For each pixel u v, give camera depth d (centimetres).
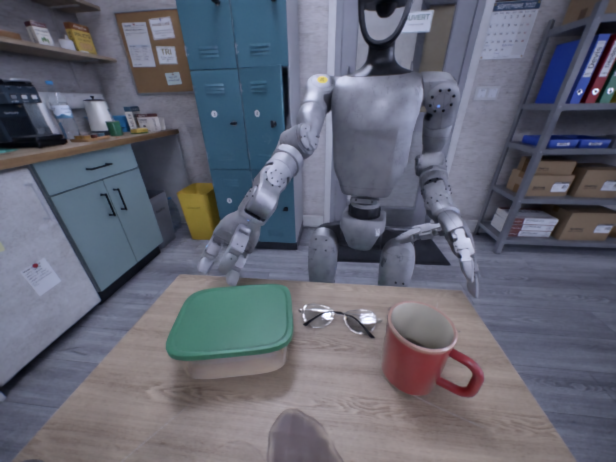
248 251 50.0
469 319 41.7
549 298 146.6
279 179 45.9
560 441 26.7
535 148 155.7
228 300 38.5
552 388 101.5
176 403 31.0
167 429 28.5
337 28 166.7
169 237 215.9
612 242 177.9
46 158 112.4
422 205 219.2
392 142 57.7
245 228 46.2
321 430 28.1
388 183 63.2
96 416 29.9
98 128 164.3
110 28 182.4
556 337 122.8
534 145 164.7
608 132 177.1
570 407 95.2
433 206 53.9
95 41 187.5
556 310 138.2
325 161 209.2
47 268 116.4
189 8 130.0
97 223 140.1
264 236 192.9
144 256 176.6
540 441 26.7
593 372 106.9
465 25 159.0
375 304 45.2
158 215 199.7
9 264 102.5
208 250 46.9
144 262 184.8
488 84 171.9
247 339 32.1
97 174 139.1
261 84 137.4
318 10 163.7
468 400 30.5
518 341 121.3
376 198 70.0
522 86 170.2
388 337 30.4
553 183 166.9
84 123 189.7
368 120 56.4
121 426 28.9
